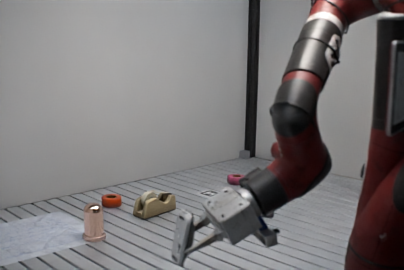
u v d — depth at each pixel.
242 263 1.321
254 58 2.449
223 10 2.313
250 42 2.452
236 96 2.455
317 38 1.042
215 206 0.999
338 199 1.876
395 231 0.915
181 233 0.968
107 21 1.883
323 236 1.511
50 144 1.785
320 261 1.332
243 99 2.494
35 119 1.729
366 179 0.977
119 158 2.012
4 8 1.589
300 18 2.279
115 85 1.951
